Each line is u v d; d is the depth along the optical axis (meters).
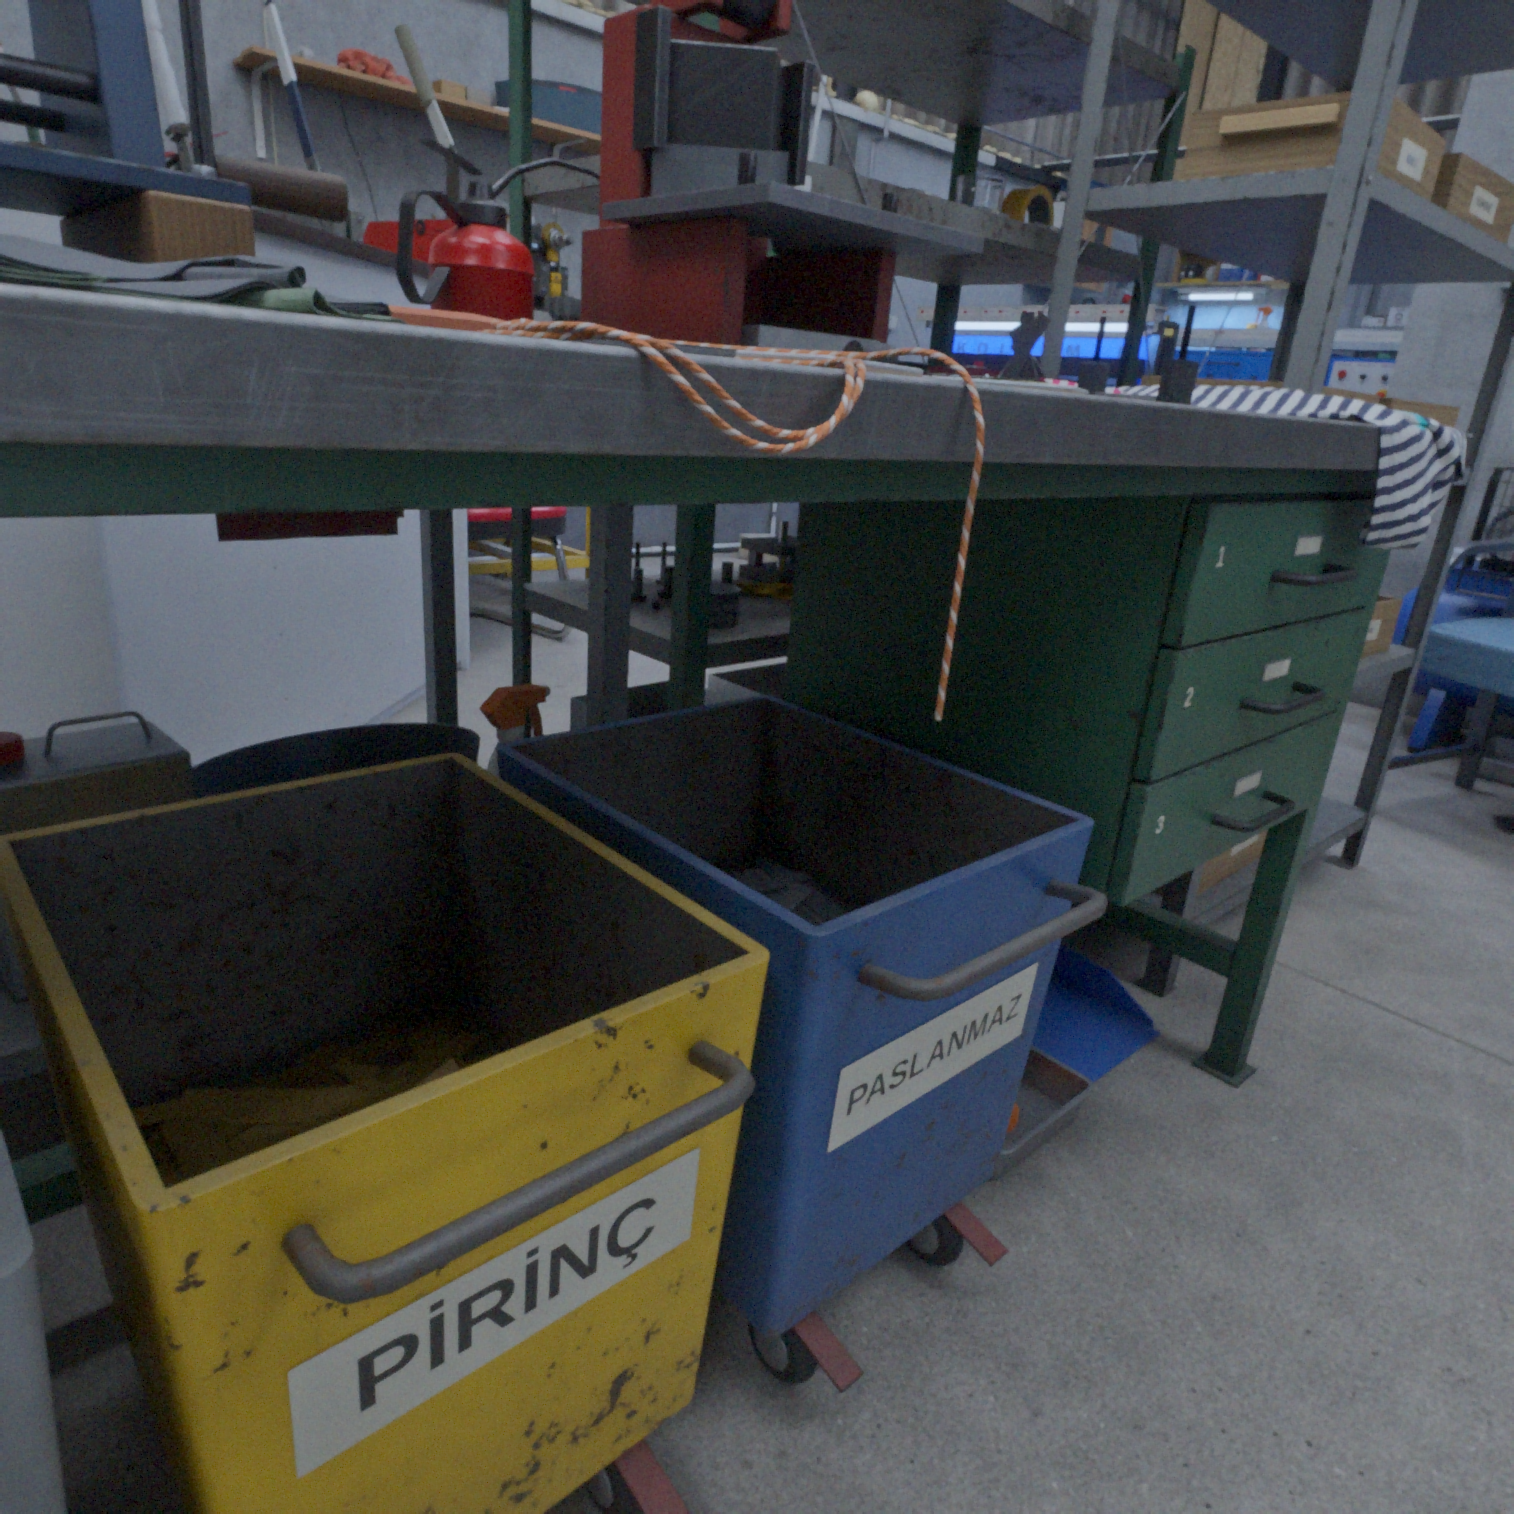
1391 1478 0.872
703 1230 0.705
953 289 2.065
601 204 0.889
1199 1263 1.080
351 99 3.678
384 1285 0.440
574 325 0.396
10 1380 0.404
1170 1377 0.949
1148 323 7.594
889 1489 0.832
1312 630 1.065
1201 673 0.910
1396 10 1.141
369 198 3.815
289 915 0.870
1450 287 3.011
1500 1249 1.131
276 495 0.356
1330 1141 1.282
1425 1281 1.080
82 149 0.567
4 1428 0.410
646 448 0.405
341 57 3.505
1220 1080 1.385
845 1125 0.786
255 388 0.305
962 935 0.808
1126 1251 1.088
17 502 0.308
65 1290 0.949
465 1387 0.593
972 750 1.043
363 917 0.917
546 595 1.549
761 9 0.835
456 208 0.792
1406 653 1.918
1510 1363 0.991
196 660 1.741
